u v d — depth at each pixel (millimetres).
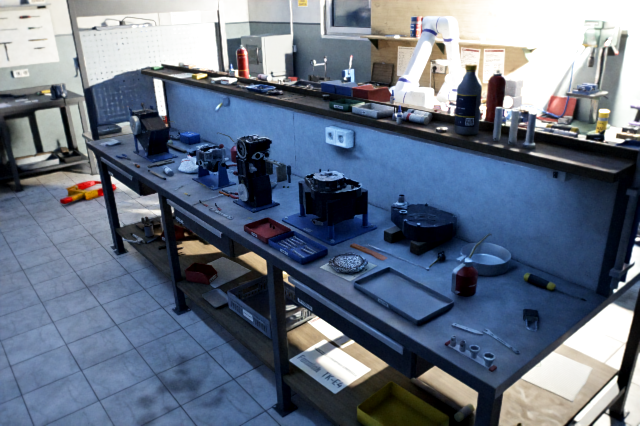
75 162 5829
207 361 2837
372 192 2439
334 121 2517
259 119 3042
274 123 2930
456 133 1832
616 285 1615
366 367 2420
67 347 2983
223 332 3081
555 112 4270
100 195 5313
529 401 2185
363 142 2396
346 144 2420
